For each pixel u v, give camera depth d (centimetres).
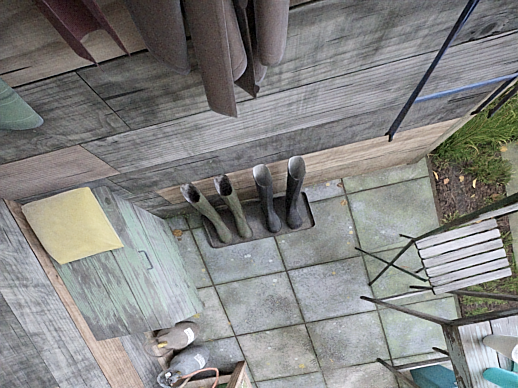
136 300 74.8
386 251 110.2
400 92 54.4
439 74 51.2
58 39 31.1
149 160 61.1
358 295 115.4
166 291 82.8
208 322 121.2
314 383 127.3
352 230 108.5
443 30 40.9
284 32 28.8
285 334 121.3
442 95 48.7
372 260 111.4
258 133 59.0
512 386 41.7
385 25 37.9
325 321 119.0
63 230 59.9
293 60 40.8
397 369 105.5
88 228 60.6
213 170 72.9
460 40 43.6
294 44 38.0
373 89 51.7
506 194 102.6
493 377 45.4
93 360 75.1
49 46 31.7
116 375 81.7
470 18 39.6
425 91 55.8
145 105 44.0
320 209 106.9
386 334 119.5
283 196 104.4
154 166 64.4
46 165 55.1
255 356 124.7
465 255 66.1
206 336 123.1
